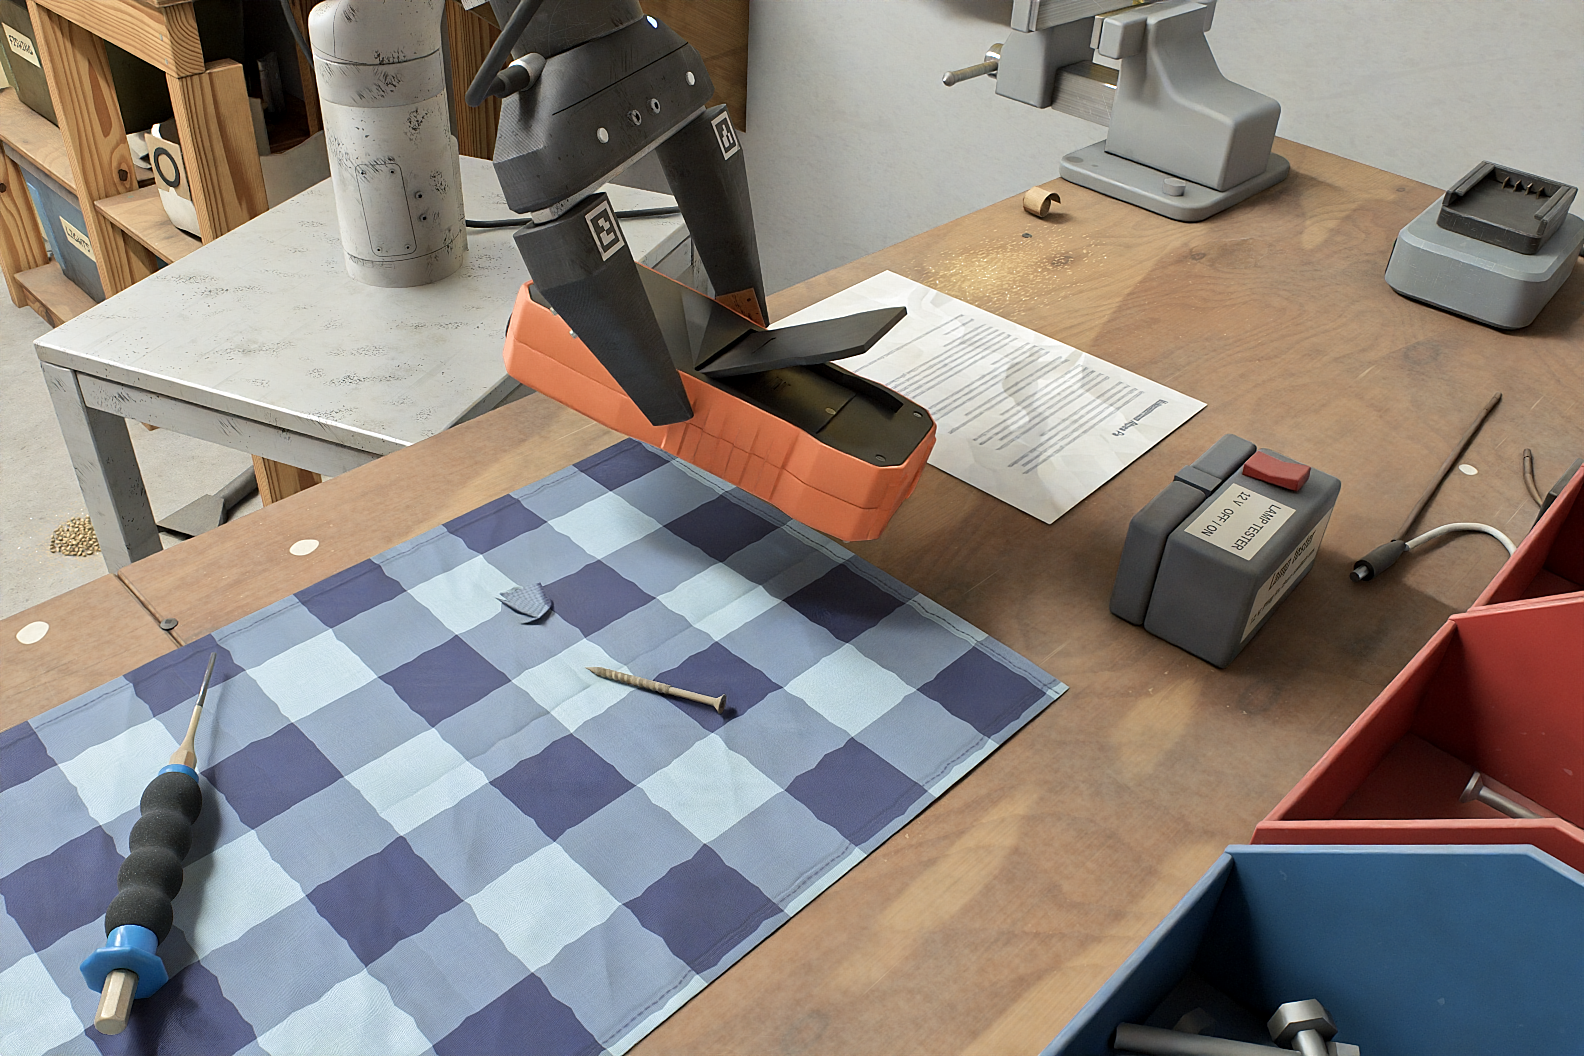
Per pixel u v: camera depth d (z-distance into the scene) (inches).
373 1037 15.89
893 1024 16.44
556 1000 16.45
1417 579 24.48
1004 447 27.45
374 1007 16.23
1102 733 20.81
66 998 16.03
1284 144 44.01
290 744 19.76
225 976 16.46
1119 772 20.14
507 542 24.03
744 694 21.07
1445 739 11.40
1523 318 32.77
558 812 18.96
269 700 20.48
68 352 35.40
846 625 22.56
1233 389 30.03
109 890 17.41
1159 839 19.08
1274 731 21.01
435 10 35.77
